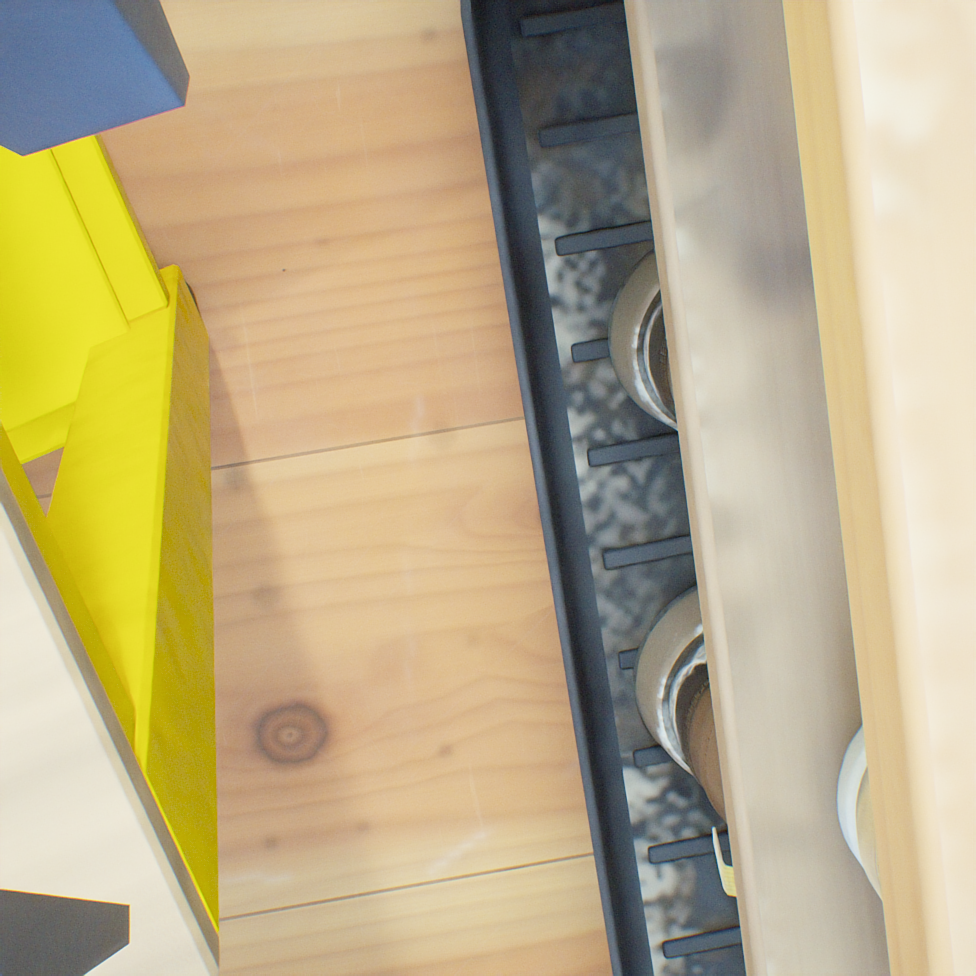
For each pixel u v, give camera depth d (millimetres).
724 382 598
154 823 384
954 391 271
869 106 263
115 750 378
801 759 621
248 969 1066
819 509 608
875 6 261
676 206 588
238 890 1057
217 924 404
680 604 1029
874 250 267
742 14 580
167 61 107
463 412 1023
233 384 1010
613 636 1047
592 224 1008
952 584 275
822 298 288
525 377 994
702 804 1067
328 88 988
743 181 588
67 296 846
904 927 299
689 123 584
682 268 591
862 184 266
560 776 1062
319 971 1069
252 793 1049
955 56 263
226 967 1064
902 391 270
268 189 995
